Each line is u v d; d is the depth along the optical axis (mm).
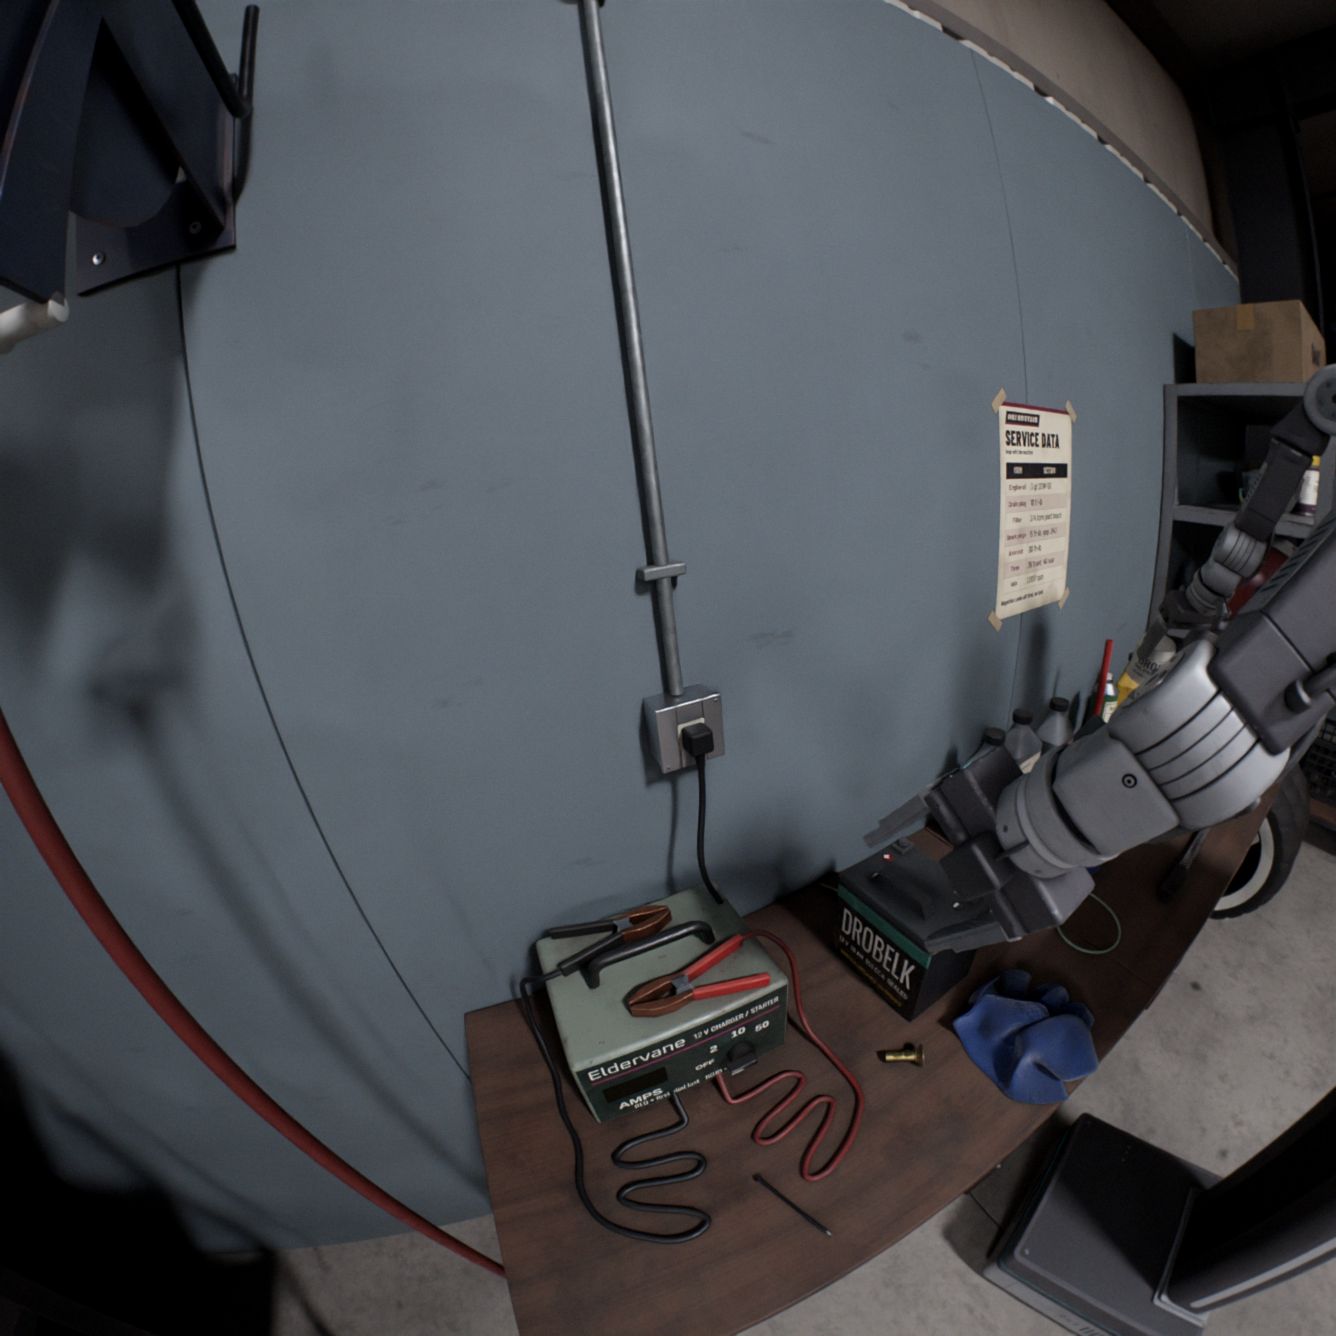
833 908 789
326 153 326
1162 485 1062
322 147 322
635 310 473
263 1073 563
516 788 599
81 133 115
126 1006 453
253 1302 539
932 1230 732
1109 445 898
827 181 517
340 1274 671
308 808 509
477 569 515
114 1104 462
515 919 650
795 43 434
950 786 291
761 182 491
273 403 392
